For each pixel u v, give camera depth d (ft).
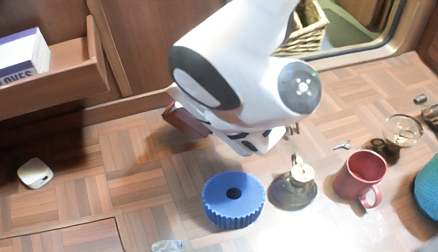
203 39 1.085
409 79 2.656
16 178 2.082
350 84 2.625
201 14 1.917
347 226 1.725
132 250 1.700
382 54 2.871
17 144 2.308
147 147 2.248
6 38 1.458
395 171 1.970
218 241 1.727
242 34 1.118
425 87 2.570
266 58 1.055
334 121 2.331
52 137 2.357
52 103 1.400
